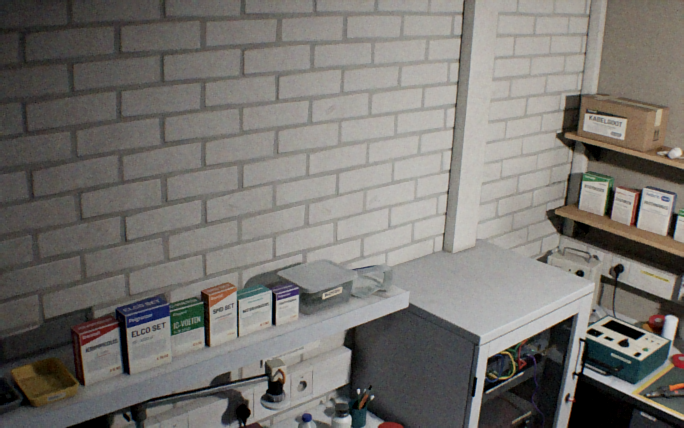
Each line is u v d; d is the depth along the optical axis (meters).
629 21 2.800
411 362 2.285
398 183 2.413
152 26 1.699
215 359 1.772
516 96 2.702
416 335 2.246
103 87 1.663
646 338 2.649
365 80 2.191
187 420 2.044
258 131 1.993
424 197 2.518
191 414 2.048
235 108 1.924
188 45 1.778
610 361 2.582
